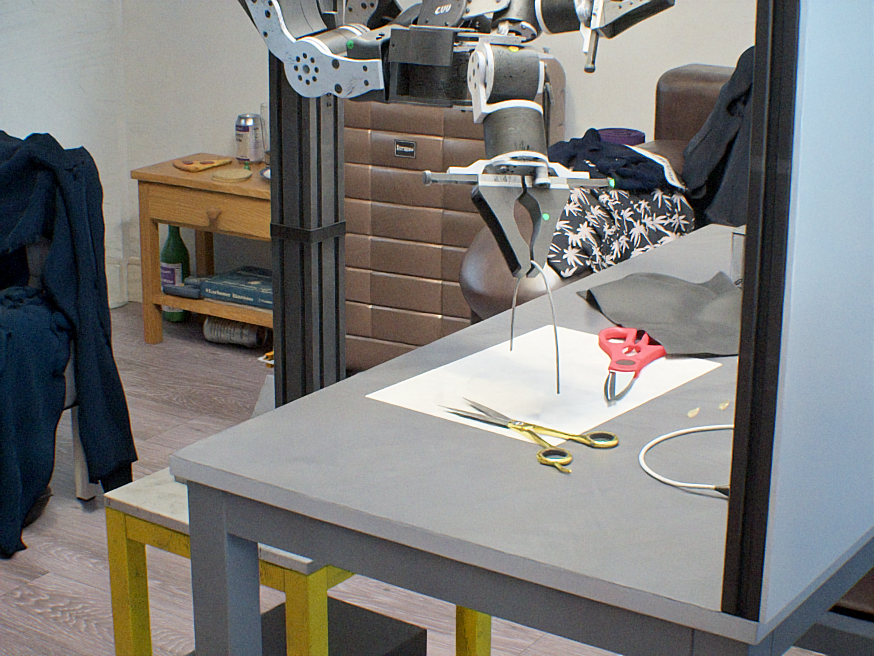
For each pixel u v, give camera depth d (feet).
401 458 4.761
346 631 7.147
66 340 9.944
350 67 5.447
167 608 9.155
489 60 5.134
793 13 3.402
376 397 5.244
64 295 9.921
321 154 6.329
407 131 11.482
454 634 8.901
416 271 11.726
